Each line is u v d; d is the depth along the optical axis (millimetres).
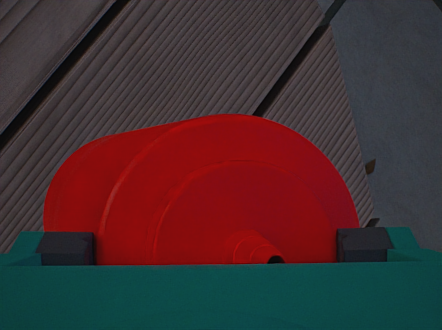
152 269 182
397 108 1609
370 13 1598
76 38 718
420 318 161
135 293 172
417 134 1625
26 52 698
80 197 279
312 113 814
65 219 302
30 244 224
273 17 803
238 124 237
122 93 732
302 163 240
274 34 802
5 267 185
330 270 180
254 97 788
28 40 700
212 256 225
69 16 716
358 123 1567
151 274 179
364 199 832
